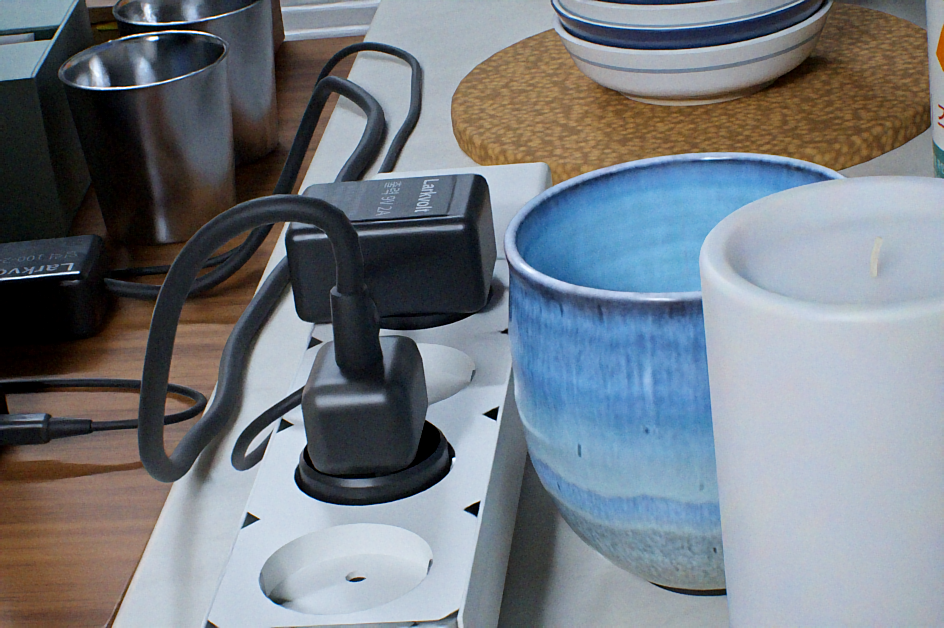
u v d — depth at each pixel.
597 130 0.860
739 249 0.497
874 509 0.474
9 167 1.085
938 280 0.483
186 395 0.933
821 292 0.484
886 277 0.489
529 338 0.567
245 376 0.736
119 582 0.816
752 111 0.859
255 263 1.047
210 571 0.634
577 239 0.610
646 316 0.542
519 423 0.647
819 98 0.863
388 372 0.574
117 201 1.071
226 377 0.722
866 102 0.854
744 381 0.479
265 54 1.142
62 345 0.994
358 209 0.662
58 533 0.852
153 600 0.624
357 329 0.574
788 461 0.478
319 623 0.532
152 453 0.622
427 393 0.644
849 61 0.893
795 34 0.853
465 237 0.650
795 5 0.849
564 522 0.636
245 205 0.568
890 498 0.473
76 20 1.158
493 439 0.599
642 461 0.556
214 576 0.631
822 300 0.480
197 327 0.994
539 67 0.926
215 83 1.058
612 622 0.590
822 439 0.471
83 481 0.885
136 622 0.615
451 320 0.664
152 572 0.637
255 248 0.999
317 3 2.884
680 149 0.834
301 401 0.577
